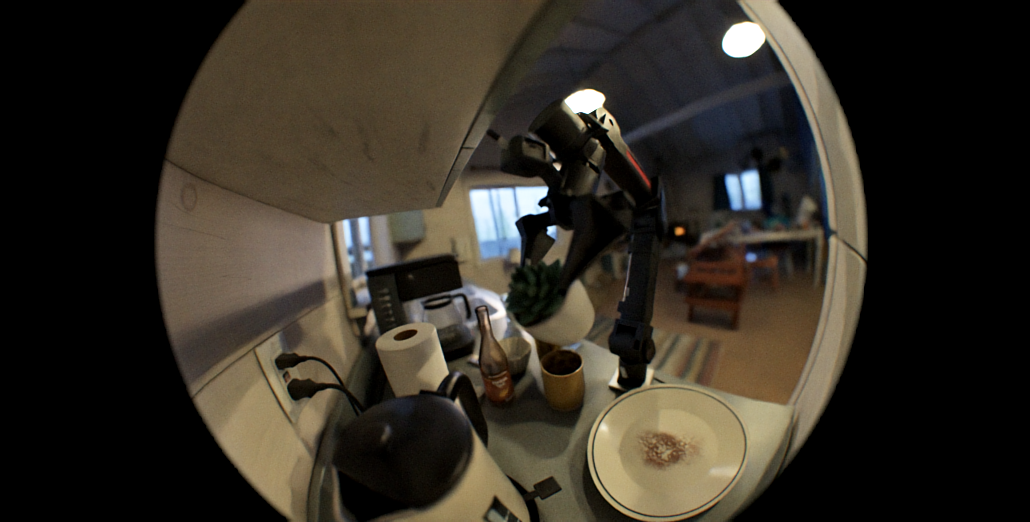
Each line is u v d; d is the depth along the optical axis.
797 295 0.891
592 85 3.923
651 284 0.319
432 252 2.433
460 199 2.643
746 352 0.850
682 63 2.430
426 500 0.051
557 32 0.078
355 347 0.416
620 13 1.628
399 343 0.243
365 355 0.422
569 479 0.163
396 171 0.230
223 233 0.086
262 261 0.156
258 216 0.153
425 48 0.076
